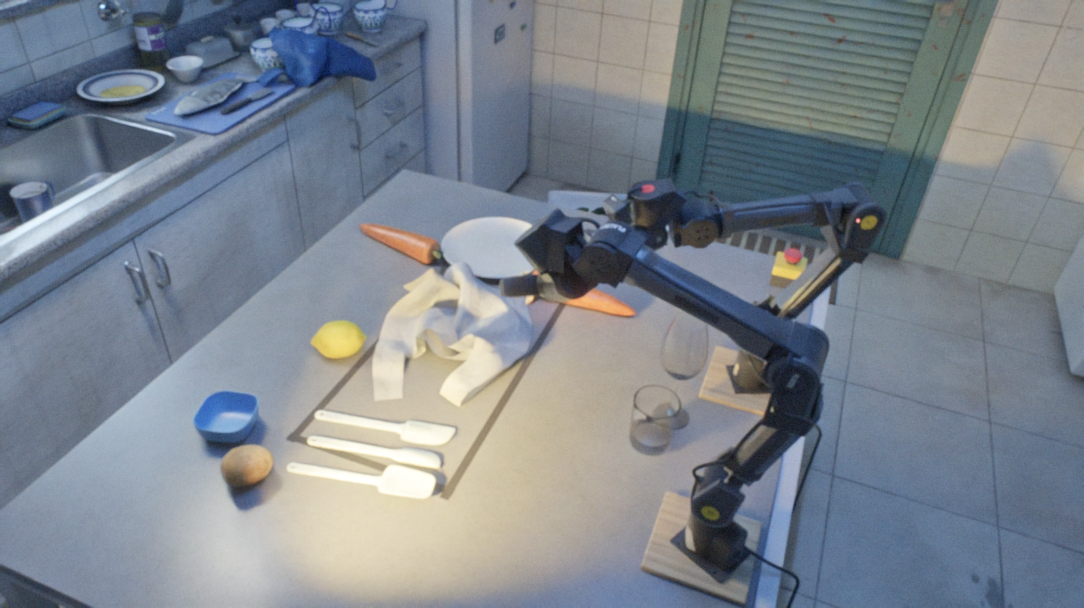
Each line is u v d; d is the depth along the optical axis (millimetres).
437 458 1373
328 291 1761
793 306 1426
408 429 1423
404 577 1194
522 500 1318
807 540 2164
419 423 1441
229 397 1441
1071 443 2497
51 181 2066
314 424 1438
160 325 2029
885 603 2018
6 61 2004
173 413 1447
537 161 3741
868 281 3178
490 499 1317
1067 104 2770
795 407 980
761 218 1307
